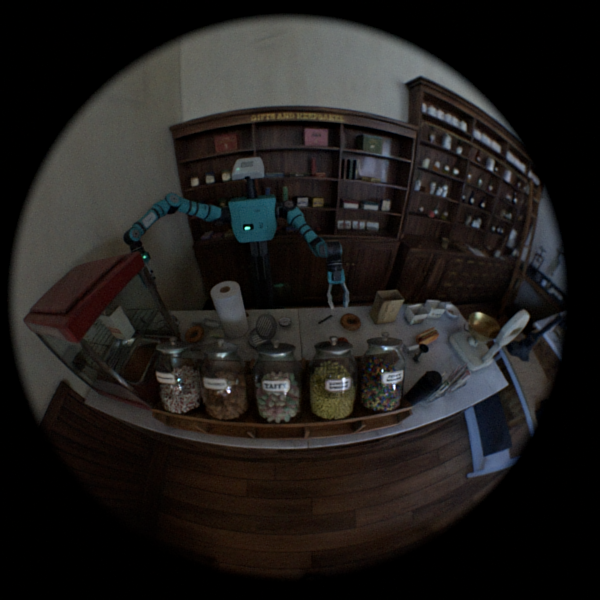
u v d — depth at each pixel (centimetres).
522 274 156.8
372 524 60.9
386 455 99.5
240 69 92.0
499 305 213.4
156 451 88.2
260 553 49.7
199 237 187.3
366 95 107.5
